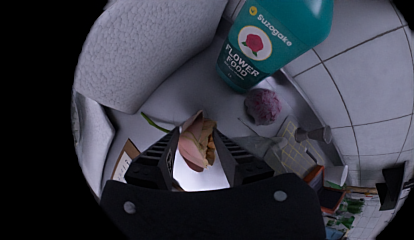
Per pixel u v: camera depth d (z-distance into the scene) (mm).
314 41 81
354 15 63
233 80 195
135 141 119
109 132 71
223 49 153
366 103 147
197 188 156
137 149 117
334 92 192
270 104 217
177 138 106
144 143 128
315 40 79
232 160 67
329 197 223
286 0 56
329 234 68
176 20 79
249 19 89
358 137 217
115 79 50
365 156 234
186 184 149
